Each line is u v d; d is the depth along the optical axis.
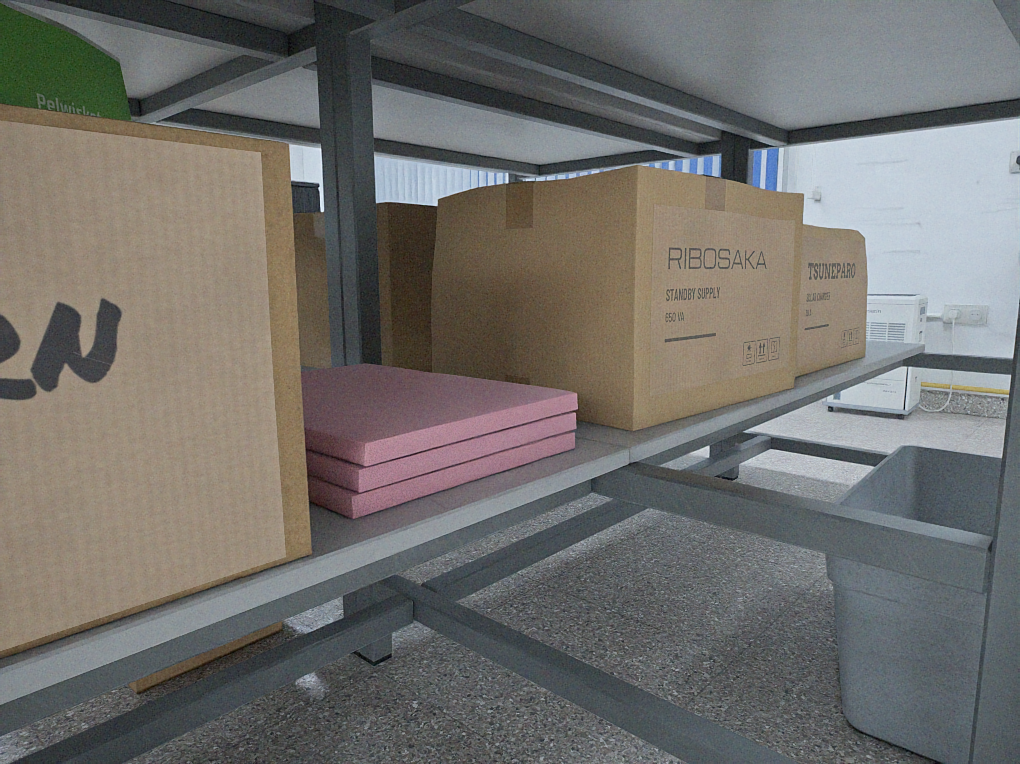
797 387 1.082
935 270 2.907
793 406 1.156
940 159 2.847
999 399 2.798
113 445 0.364
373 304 1.008
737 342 0.932
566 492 0.705
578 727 0.936
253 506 0.423
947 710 0.832
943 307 2.904
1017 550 0.488
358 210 0.972
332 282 1.026
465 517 0.551
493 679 1.046
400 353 1.184
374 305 1.009
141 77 1.258
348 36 0.933
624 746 0.898
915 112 1.585
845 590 0.882
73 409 0.348
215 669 1.077
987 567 0.505
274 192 0.411
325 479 0.547
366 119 0.966
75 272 0.342
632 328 0.779
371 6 0.834
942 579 0.524
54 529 0.346
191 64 1.181
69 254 0.339
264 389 0.421
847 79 1.302
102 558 0.364
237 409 0.411
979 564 0.506
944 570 0.523
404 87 1.201
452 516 0.540
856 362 1.361
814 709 0.970
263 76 1.128
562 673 0.807
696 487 0.658
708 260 0.859
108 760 0.697
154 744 0.730
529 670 0.844
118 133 0.348
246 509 0.420
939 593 0.803
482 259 0.942
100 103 0.821
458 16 0.934
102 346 0.355
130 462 0.370
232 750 0.895
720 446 2.023
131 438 0.370
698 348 0.867
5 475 0.329
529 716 0.959
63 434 0.346
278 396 0.428
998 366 1.543
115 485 0.366
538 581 1.373
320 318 1.298
